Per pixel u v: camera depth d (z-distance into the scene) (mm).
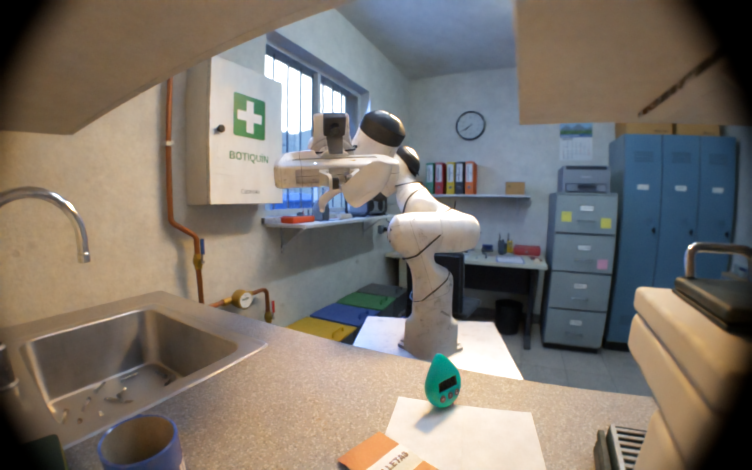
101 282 873
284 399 473
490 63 2765
